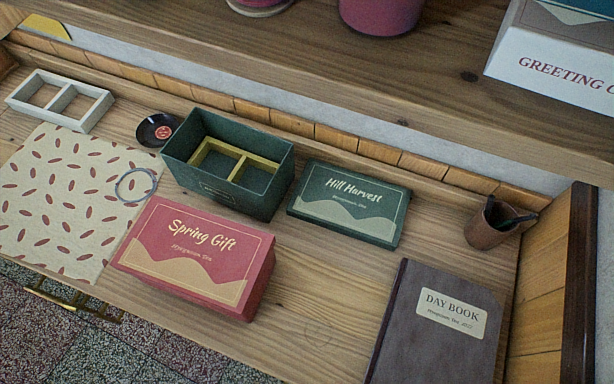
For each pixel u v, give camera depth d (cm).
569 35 28.1
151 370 143.6
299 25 35.8
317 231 75.1
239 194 68.8
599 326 47.4
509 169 66.4
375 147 73.7
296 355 64.2
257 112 78.7
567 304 52.9
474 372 61.0
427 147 69.7
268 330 66.1
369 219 73.8
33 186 79.2
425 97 31.6
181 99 83.4
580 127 30.3
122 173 81.0
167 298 68.5
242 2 35.6
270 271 69.1
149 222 62.1
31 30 86.9
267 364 63.4
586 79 29.1
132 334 149.7
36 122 87.4
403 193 76.6
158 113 89.1
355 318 67.2
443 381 60.3
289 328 66.3
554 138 29.7
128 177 80.5
